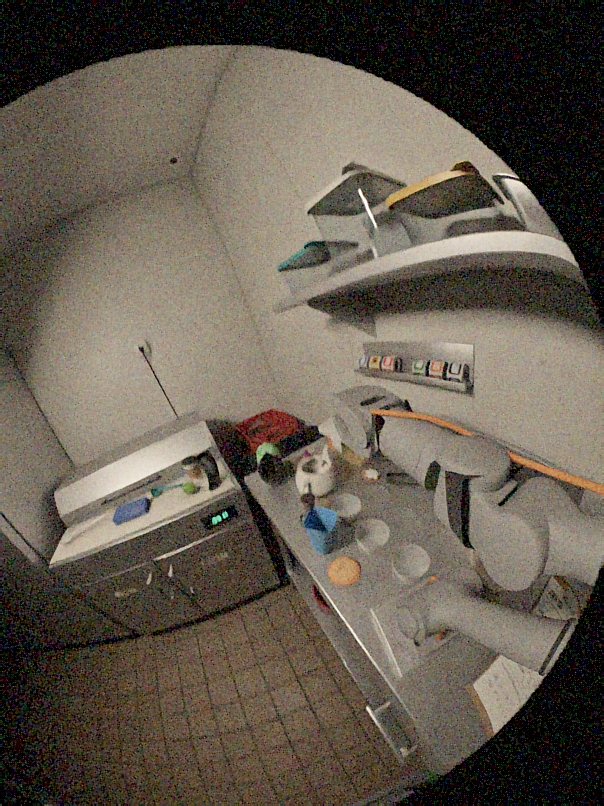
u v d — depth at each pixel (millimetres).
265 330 1291
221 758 361
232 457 1688
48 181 430
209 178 751
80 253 934
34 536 768
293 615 972
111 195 791
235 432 1621
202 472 940
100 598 815
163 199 909
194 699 682
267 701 601
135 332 1220
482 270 171
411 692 119
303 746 342
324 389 1021
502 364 231
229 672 790
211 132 432
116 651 1013
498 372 249
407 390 561
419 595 170
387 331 532
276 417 1566
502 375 240
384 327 535
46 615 814
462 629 94
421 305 378
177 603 934
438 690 93
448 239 113
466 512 108
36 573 706
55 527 937
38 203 538
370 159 186
